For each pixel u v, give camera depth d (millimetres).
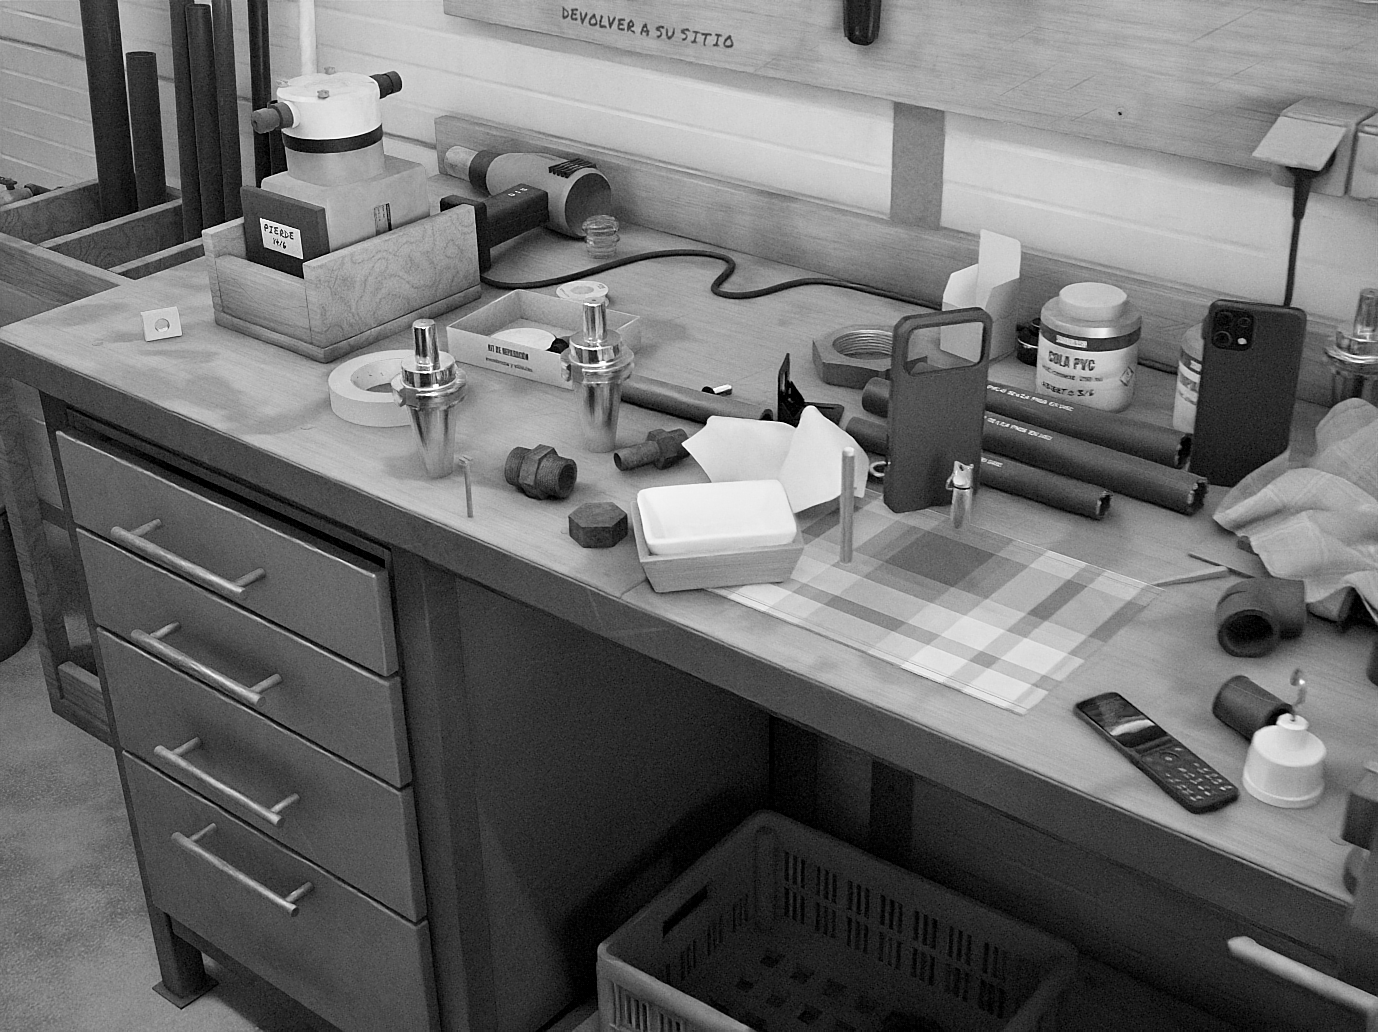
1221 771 1178
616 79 2079
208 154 2436
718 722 2133
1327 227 1611
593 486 1544
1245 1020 2023
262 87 2341
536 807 1901
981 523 1474
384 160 1829
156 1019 2266
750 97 1967
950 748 1223
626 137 2104
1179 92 1627
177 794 2036
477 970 1833
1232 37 1576
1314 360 1639
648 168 2071
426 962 1840
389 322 1831
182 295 1948
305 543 1672
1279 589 1299
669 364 1763
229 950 2107
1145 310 1729
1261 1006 2001
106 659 2019
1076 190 1756
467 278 1898
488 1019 1873
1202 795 1146
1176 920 2031
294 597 1716
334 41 2366
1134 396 1678
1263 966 952
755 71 1920
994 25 1719
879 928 2017
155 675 1959
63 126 2857
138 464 1819
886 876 1977
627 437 1625
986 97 1755
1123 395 1641
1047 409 1597
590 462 1583
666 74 2029
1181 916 2024
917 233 1866
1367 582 1290
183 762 1909
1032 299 1805
